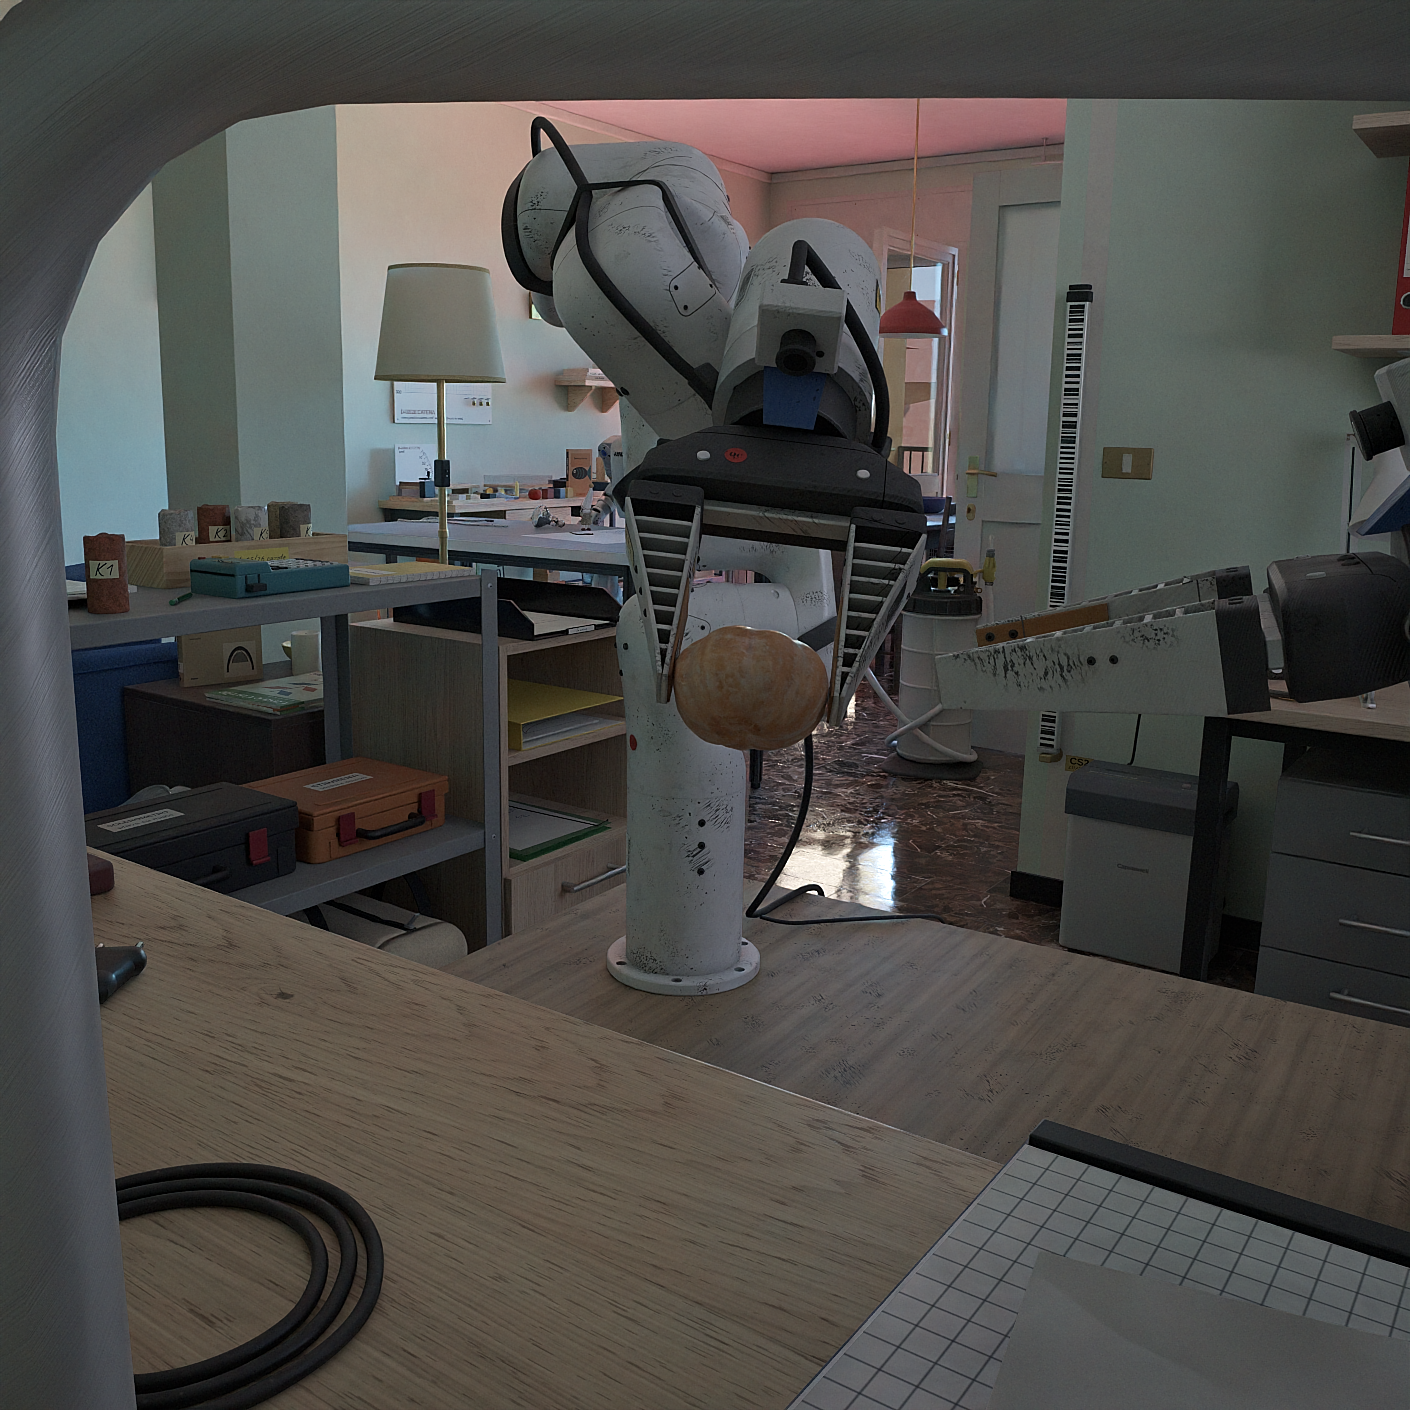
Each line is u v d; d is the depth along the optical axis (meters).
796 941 1.144
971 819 4.051
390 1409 0.353
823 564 1.025
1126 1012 1.012
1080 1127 0.842
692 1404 0.358
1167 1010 1.016
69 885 0.106
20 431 0.098
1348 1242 0.367
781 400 0.575
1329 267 2.748
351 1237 0.421
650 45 0.085
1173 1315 0.335
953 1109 0.863
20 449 0.098
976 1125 0.843
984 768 4.669
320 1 0.085
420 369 3.195
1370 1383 0.310
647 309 0.663
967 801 4.248
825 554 1.029
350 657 2.416
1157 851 2.889
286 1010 0.595
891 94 0.088
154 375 5.246
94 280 4.988
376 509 6.274
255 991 0.615
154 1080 0.529
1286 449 2.852
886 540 0.555
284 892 1.887
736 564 1.051
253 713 2.394
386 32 0.086
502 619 2.281
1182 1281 0.349
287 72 0.088
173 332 3.173
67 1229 0.109
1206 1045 0.958
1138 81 0.085
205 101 0.090
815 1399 0.304
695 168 0.867
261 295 3.088
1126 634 0.401
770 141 7.613
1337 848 2.184
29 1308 0.108
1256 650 0.380
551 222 0.884
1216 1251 0.362
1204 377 2.928
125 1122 0.496
